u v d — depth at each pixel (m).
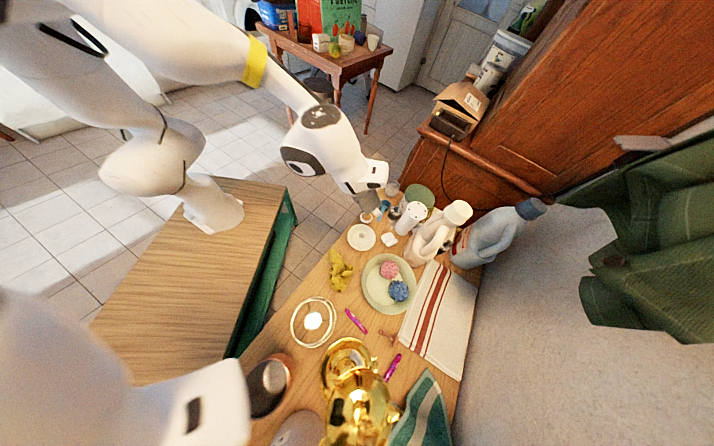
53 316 0.069
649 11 0.293
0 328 0.055
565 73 0.378
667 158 0.187
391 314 0.465
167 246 0.639
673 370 0.217
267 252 0.917
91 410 0.072
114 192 1.088
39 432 0.058
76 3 0.185
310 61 1.089
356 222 0.649
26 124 1.071
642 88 0.344
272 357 0.350
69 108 0.304
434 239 0.448
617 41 0.326
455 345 0.498
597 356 0.280
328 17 1.000
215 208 0.618
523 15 1.334
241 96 1.836
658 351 0.234
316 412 0.381
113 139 1.274
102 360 0.081
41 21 0.239
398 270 0.535
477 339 0.505
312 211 1.307
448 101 0.750
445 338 0.504
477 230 0.567
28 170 1.052
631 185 0.233
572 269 0.388
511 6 1.953
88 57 0.289
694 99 0.321
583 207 0.287
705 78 0.306
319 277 0.524
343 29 1.123
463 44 2.360
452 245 0.662
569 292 0.368
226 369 0.153
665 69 0.319
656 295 0.176
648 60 0.322
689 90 0.321
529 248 0.530
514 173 0.561
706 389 0.194
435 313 0.534
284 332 0.441
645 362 0.238
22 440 0.055
